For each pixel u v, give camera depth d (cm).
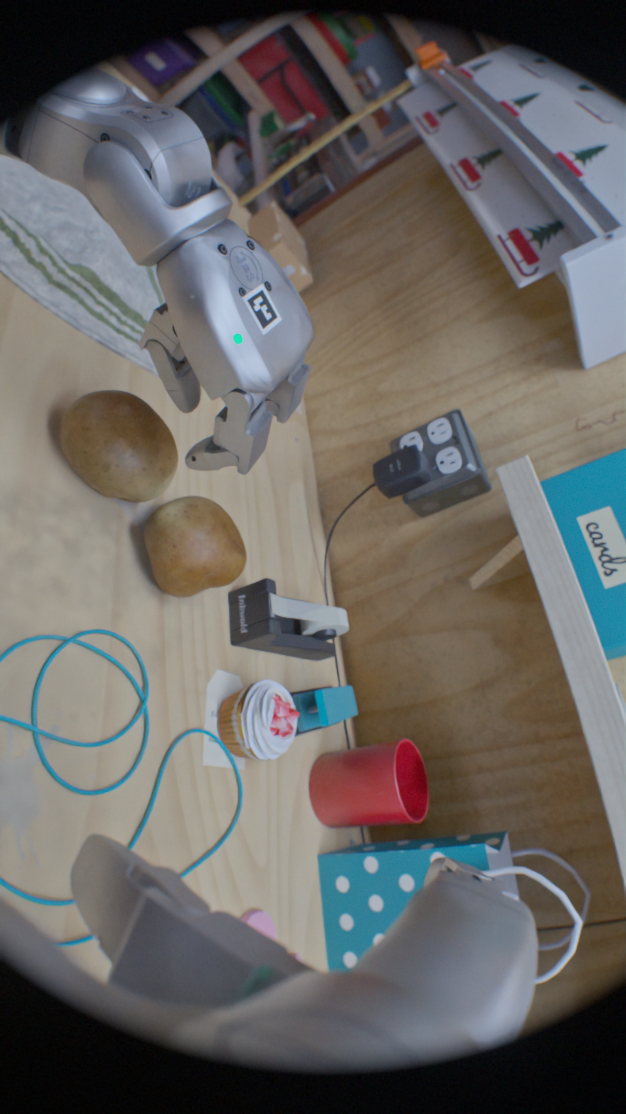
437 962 8.6
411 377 71.1
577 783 43.5
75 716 28.8
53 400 35.8
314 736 50.1
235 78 259.9
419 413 68.1
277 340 24.7
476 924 9.9
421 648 56.9
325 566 63.4
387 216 87.2
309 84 272.8
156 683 35.3
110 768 29.5
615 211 44.0
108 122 17.5
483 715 50.6
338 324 84.3
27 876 22.5
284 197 174.7
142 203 19.4
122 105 18.6
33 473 32.2
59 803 25.8
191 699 37.7
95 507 36.1
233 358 22.8
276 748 38.0
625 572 37.8
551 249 47.0
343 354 81.0
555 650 48.7
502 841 40.1
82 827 26.3
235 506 52.6
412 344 73.1
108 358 42.9
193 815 33.6
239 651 44.7
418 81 72.4
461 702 52.3
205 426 53.1
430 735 53.0
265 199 166.1
